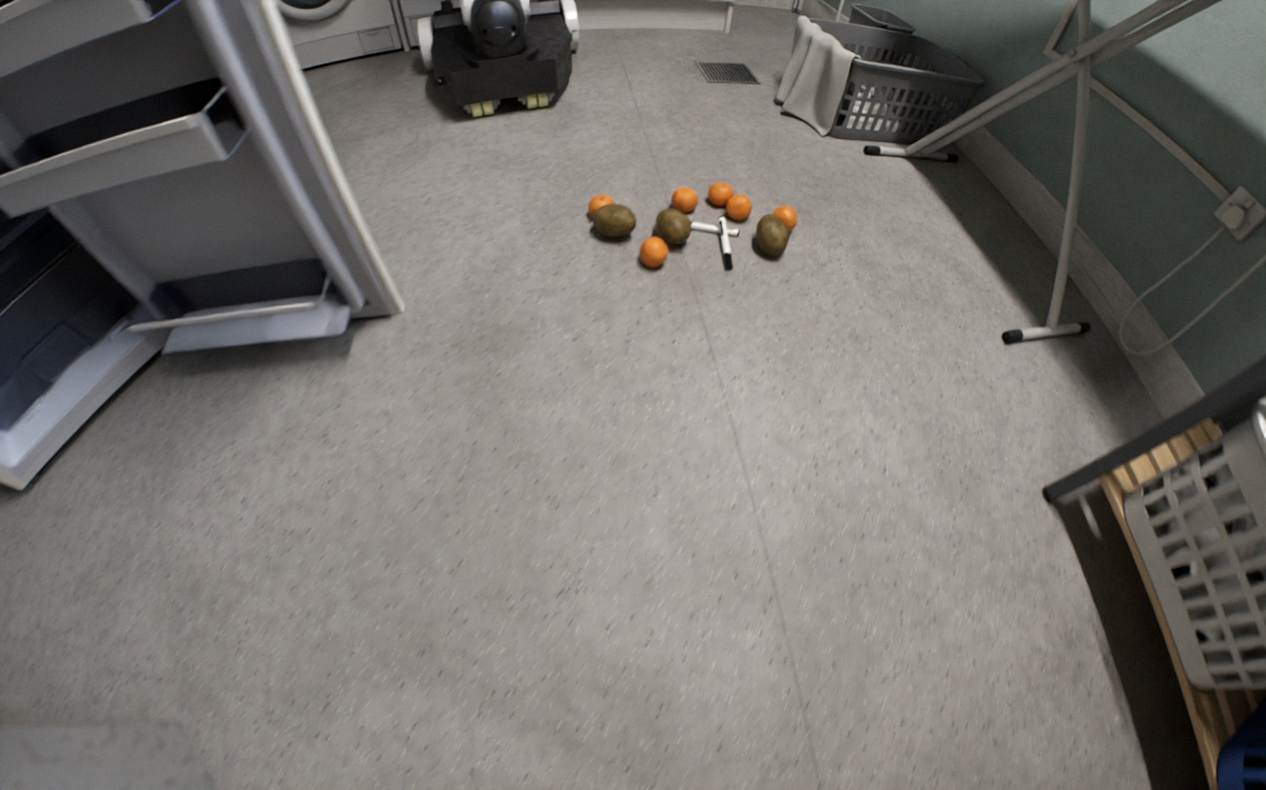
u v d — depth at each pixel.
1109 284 0.932
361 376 0.757
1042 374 0.851
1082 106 0.697
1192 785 0.379
